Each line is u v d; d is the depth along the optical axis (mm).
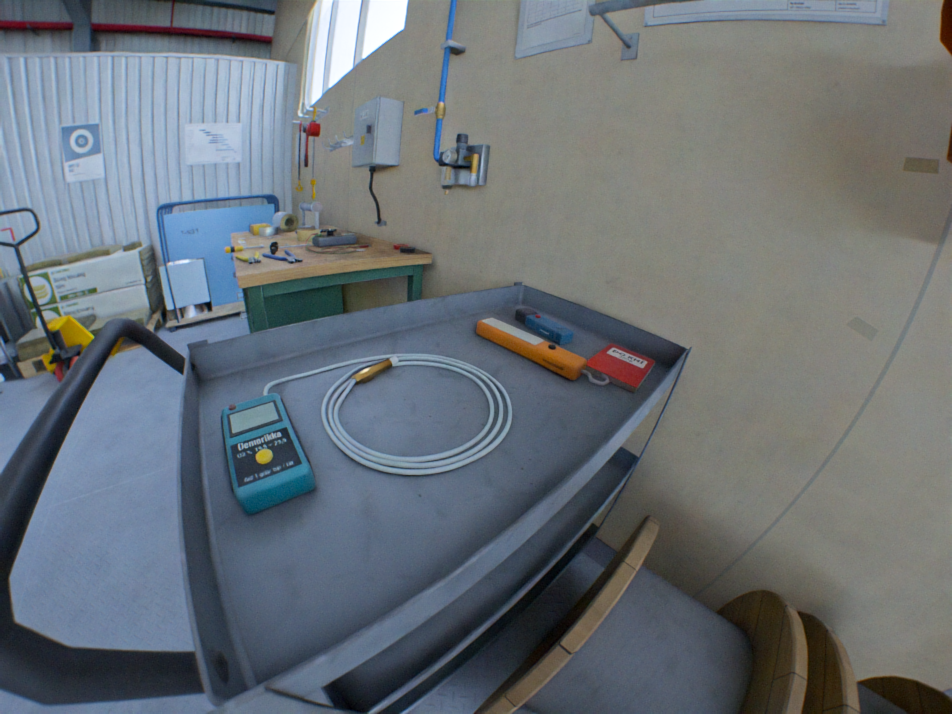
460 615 393
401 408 396
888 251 276
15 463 64
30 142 918
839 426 385
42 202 1172
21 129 824
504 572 470
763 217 430
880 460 321
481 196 945
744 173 431
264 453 241
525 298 841
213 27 2630
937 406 238
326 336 511
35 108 842
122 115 1406
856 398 356
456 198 1031
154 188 1919
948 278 206
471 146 879
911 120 186
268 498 223
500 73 750
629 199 621
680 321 609
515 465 328
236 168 2424
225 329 2197
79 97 1067
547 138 720
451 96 916
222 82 1900
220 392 359
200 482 225
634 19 450
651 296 646
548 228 801
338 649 113
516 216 868
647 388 508
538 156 756
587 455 350
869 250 301
